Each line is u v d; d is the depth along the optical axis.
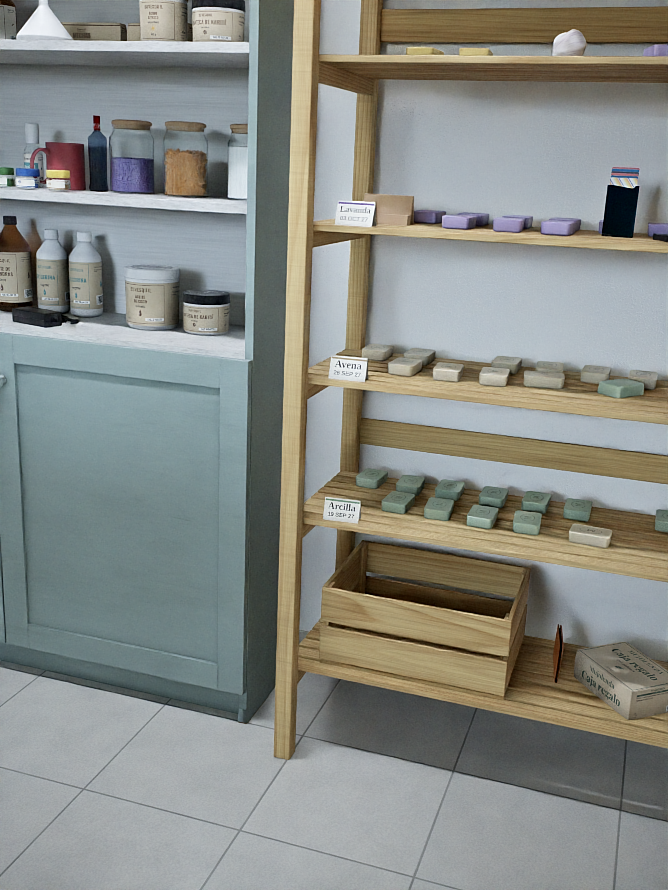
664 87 1.838
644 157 1.879
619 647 1.985
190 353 1.930
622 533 1.884
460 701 1.884
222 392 1.914
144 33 1.878
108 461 2.051
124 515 2.073
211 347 1.945
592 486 2.076
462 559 2.124
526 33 1.864
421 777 1.969
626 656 1.949
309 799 1.886
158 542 2.063
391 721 2.161
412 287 2.090
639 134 1.872
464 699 1.882
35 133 2.136
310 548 2.334
